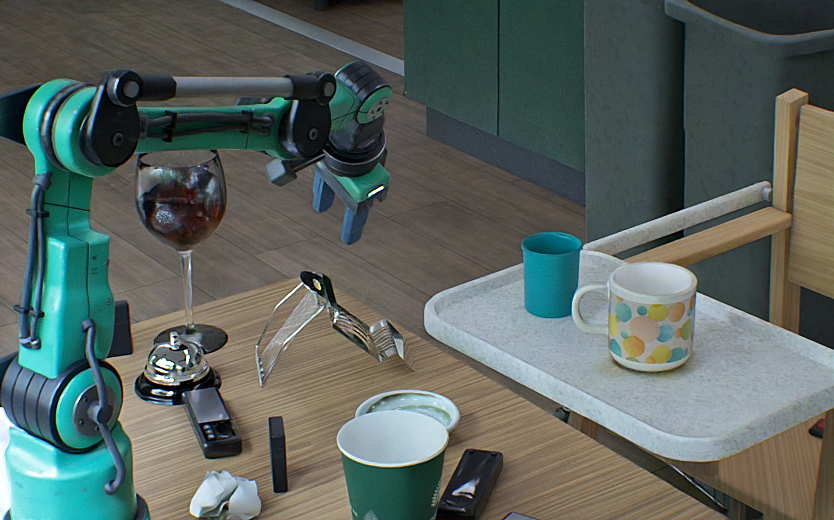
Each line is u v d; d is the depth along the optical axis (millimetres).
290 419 1730
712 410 1741
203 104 4949
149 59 5334
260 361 1839
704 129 2604
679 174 2790
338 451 1672
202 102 4965
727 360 1837
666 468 3123
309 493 1605
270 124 1396
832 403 1756
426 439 1506
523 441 1684
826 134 2156
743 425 1686
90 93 1258
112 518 1343
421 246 4026
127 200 4307
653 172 2782
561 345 1874
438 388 1783
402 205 4251
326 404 1756
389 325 1857
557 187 4289
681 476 3097
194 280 3876
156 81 1257
